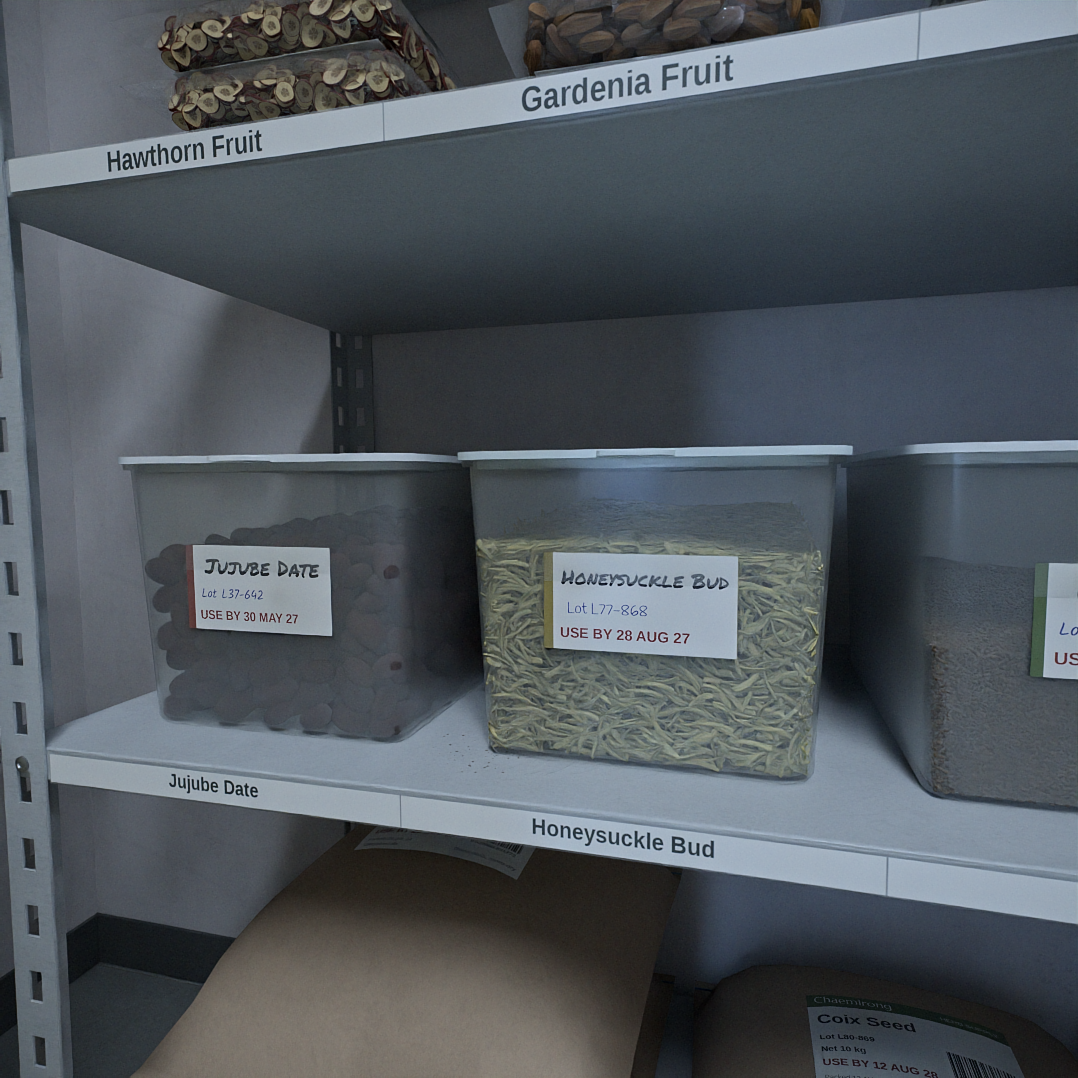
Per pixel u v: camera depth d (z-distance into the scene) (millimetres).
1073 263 659
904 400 803
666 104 374
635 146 415
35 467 552
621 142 410
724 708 454
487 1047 526
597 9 460
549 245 590
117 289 1076
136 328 1072
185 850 1129
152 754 509
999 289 747
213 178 457
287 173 449
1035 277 704
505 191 479
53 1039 543
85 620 1145
